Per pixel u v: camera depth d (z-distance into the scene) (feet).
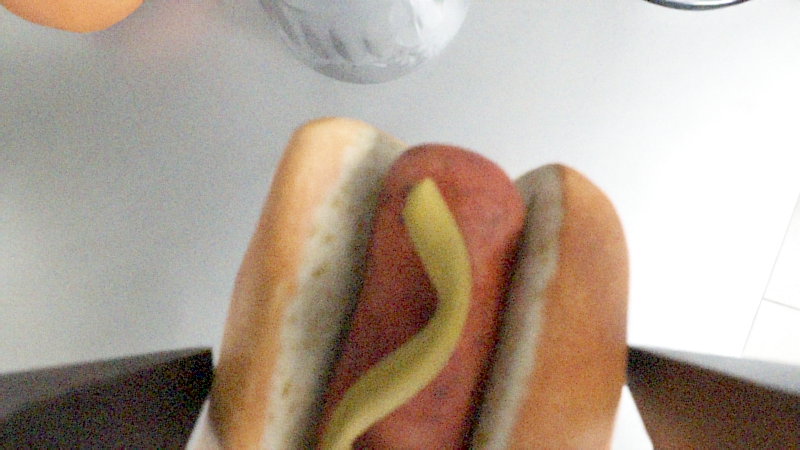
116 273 0.860
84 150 0.847
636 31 0.791
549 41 0.799
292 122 0.827
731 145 0.798
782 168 0.796
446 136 0.817
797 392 0.190
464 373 0.292
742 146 0.797
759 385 0.210
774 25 0.781
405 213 0.278
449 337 0.271
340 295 0.324
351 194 0.321
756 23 0.782
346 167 0.318
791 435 0.191
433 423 0.288
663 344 0.826
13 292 0.872
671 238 0.813
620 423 0.839
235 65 0.824
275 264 0.306
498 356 0.297
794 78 0.785
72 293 0.867
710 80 0.792
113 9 0.729
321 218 0.312
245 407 0.303
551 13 0.795
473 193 0.287
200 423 0.873
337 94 0.820
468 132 0.815
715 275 0.814
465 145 0.817
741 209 0.804
